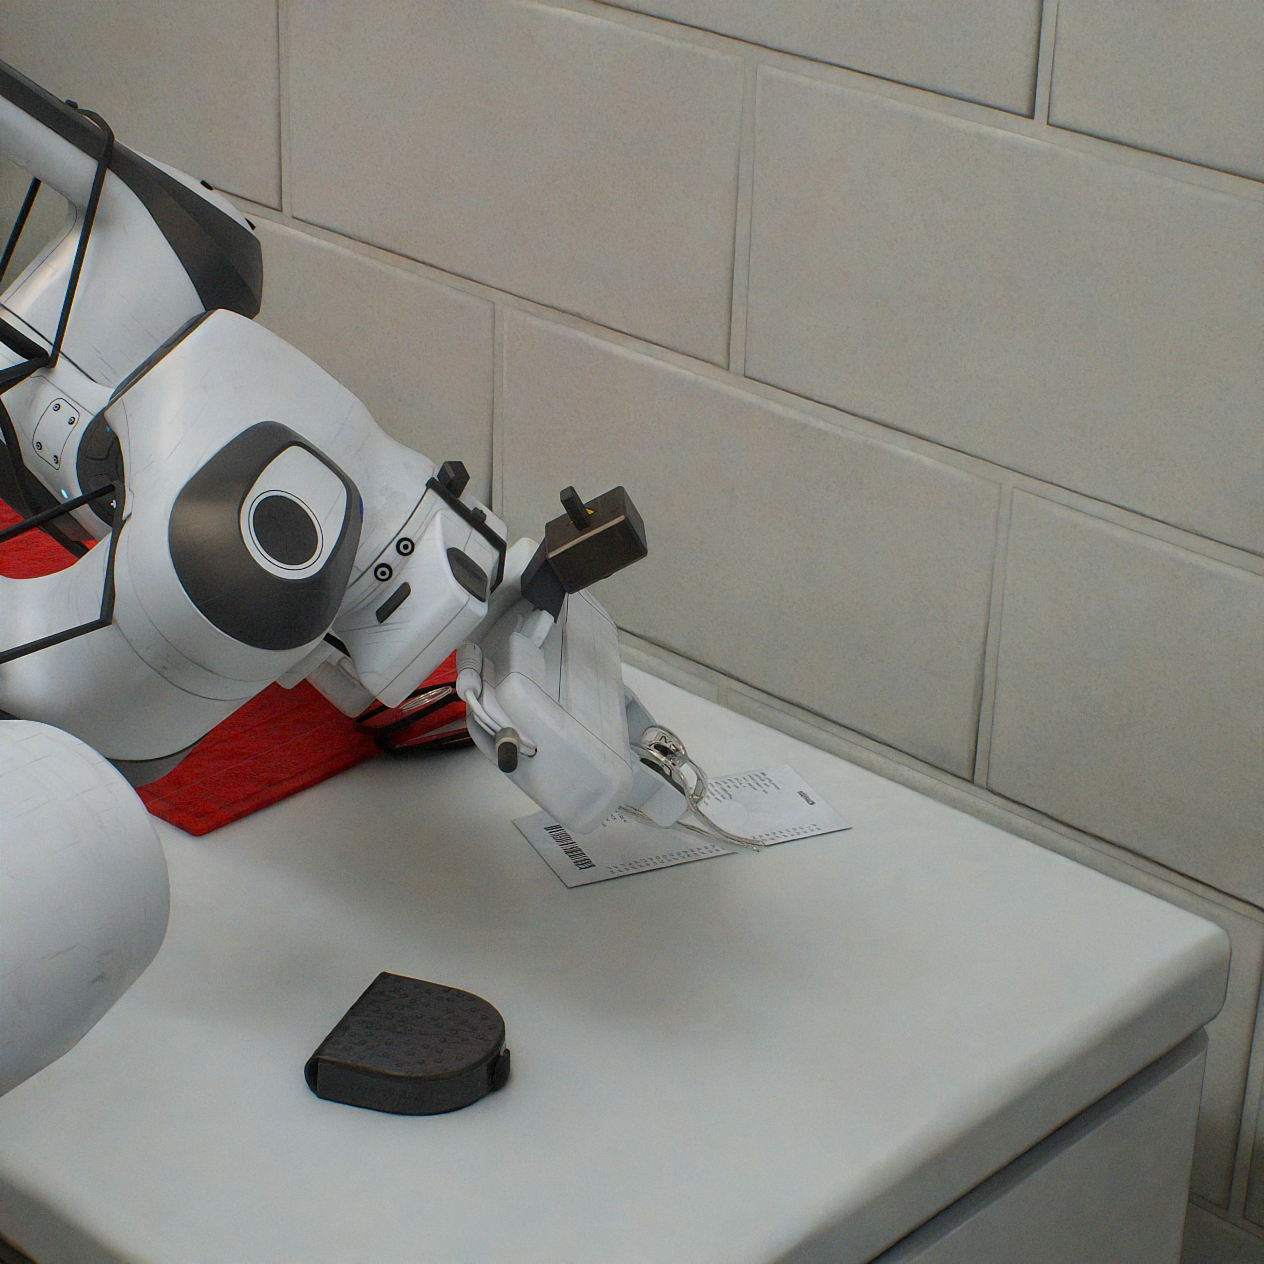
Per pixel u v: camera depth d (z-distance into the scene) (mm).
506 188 1939
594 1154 1397
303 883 1601
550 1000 1509
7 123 1466
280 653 1333
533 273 1947
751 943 1560
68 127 1484
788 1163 1395
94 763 978
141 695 1355
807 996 1518
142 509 1341
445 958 1540
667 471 1920
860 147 1734
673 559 1941
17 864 930
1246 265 1585
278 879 1604
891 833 1662
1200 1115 1785
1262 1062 1745
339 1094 1425
